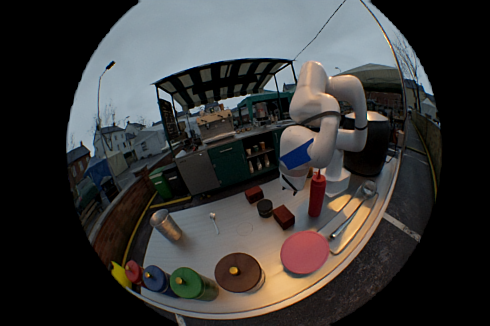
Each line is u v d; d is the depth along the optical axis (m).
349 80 0.200
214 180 1.821
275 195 0.530
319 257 0.158
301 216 0.374
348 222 0.251
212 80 2.043
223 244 0.318
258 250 0.282
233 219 0.434
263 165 2.344
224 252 0.285
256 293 0.137
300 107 0.227
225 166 1.831
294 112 0.244
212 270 0.214
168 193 1.988
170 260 0.218
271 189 0.580
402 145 0.281
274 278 0.179
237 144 1.808
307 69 0.226
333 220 0.301
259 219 0.412
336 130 0.184
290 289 0.133
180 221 0.434
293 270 0.148
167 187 1.963
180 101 2.382
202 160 1.678
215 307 0.080
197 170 1.686
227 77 2.126
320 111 0.200
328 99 0.190
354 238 0.197
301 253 0.186
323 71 0.220
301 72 0.243
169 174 1.912
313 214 0.346
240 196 0.577
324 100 0.192
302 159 0.214
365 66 2.118
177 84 1.668
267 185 0.621
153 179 1.793
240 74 2.204
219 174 1.830
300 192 0.503
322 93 0.210
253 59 1.535
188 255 0.260
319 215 0.349
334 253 0.184
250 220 0.415
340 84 0.226
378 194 0.275
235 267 0.162
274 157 2.178
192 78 1.714
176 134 1.875
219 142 1.815
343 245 0.197
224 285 0.125
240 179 1.978
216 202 0.558
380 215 0.159
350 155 0.479
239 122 14.926
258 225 0.384
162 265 0.182
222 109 1.891
